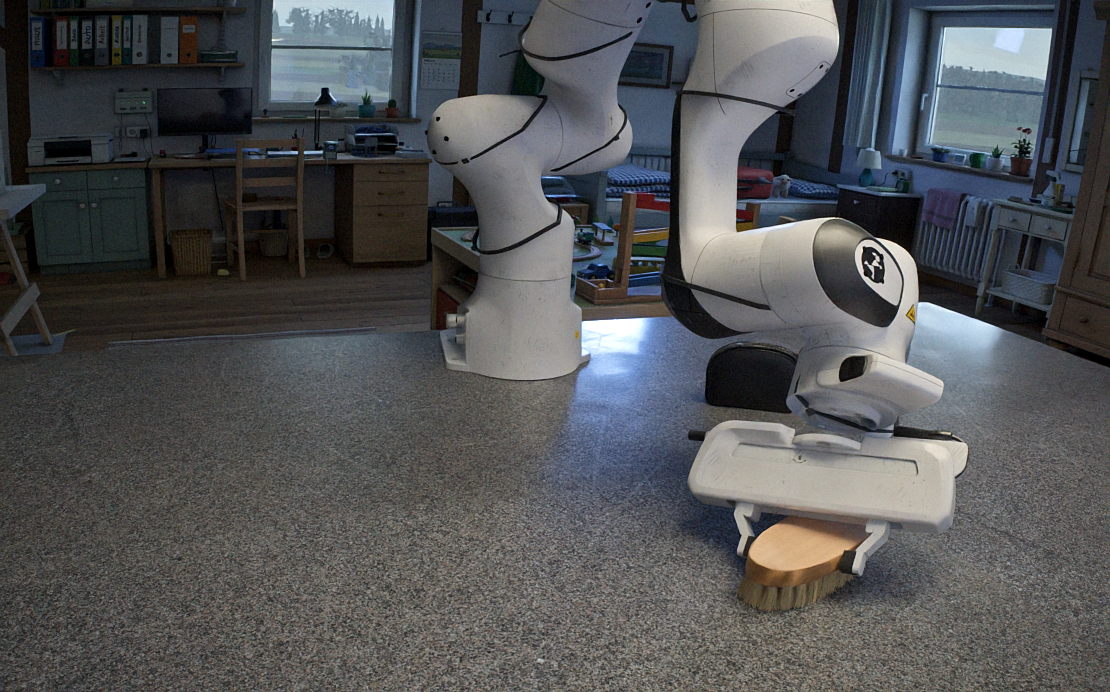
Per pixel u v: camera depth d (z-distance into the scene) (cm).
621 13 79.8
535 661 49.9
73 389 88.3
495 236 96.5
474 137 86.8
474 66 519.5
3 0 393.6
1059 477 78.9
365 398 92.1
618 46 83.4
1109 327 348.5
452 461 77.9
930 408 97.8
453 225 497.5
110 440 76.4
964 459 57.6
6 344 258.5
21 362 95.5
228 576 56.3
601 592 58.0
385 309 391.3
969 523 69.3
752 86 62.5
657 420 90.6
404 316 381.4
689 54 574.4
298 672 46.9
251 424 83.0
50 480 67.2
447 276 350.5
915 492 56.5
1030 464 82.1
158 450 75.3
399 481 73.2
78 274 431.4
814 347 65.1
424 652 50.1
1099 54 385.9
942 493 55.5
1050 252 436.5
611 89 89.2
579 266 286.9
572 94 89.7
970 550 64.7
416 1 500.0
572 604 56.4
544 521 67.8
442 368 103.4
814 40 59.8
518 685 47.5
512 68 529.8
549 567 61.0
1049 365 118.0
